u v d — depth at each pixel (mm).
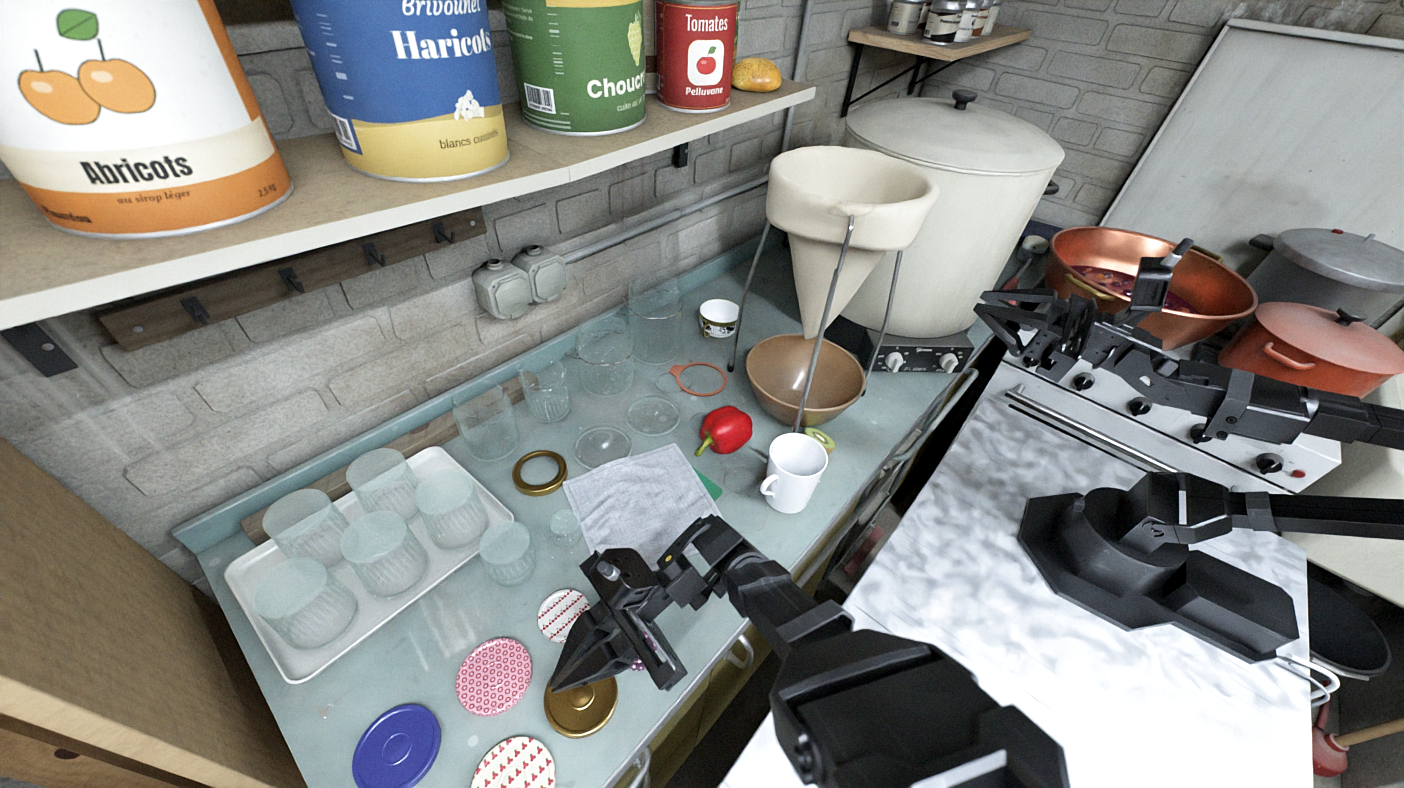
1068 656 637
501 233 826
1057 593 693
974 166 806
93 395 560
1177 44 1277
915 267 934
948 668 269
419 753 546
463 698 585
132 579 568
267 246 386
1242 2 1182
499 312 833
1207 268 1204
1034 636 653
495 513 769
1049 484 835
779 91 773
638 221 1037
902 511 1894
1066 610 681
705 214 1192
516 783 533
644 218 1046
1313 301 1117
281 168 431
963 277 942
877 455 902
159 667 497
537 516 773
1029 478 842
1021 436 911
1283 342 992
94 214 353
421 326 803
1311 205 1240
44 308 319
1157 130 1375
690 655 643
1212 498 614
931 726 236
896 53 1464
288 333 673
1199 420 1109
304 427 750
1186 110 1303
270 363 672
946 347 1023
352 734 562
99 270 336
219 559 695
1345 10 1100
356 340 740
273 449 733
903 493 1955
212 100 361
